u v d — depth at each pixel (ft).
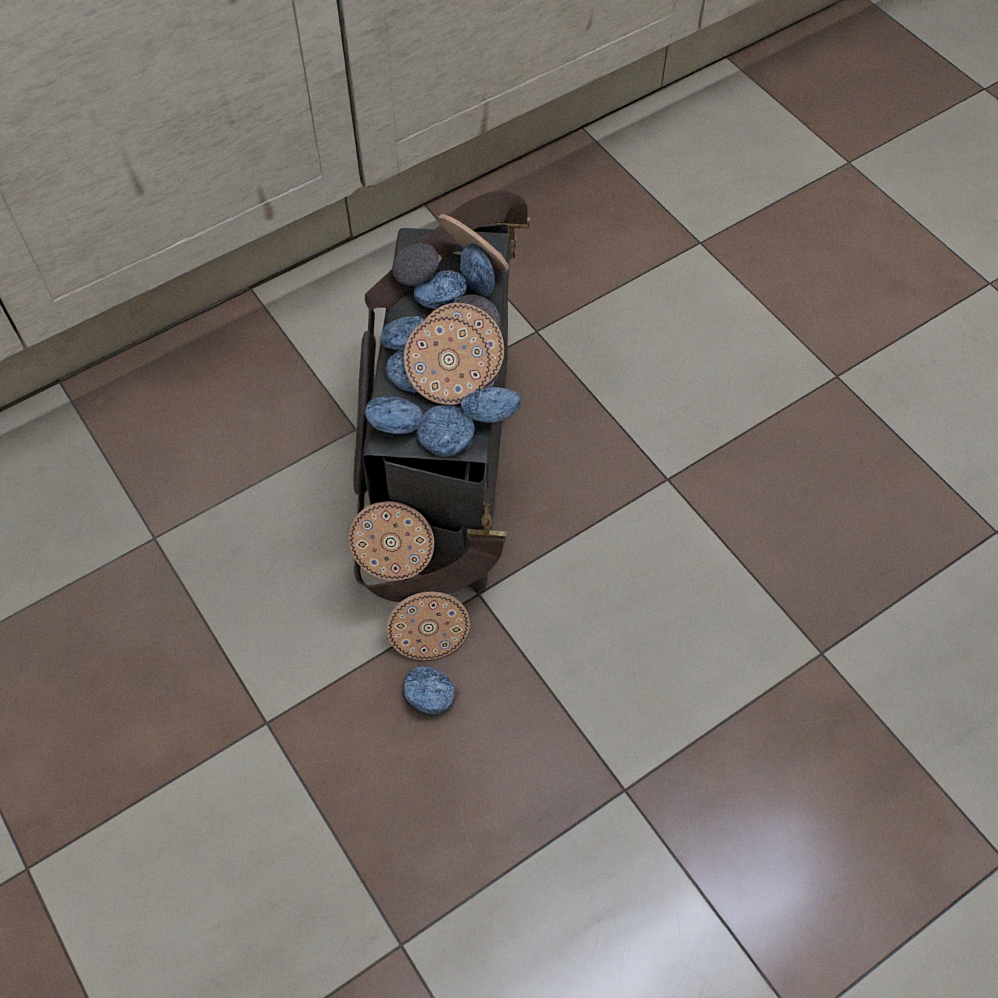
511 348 5.579
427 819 4.446
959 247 5.894
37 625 4.857
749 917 4.263
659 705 4.674
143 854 4.383
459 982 4.154
